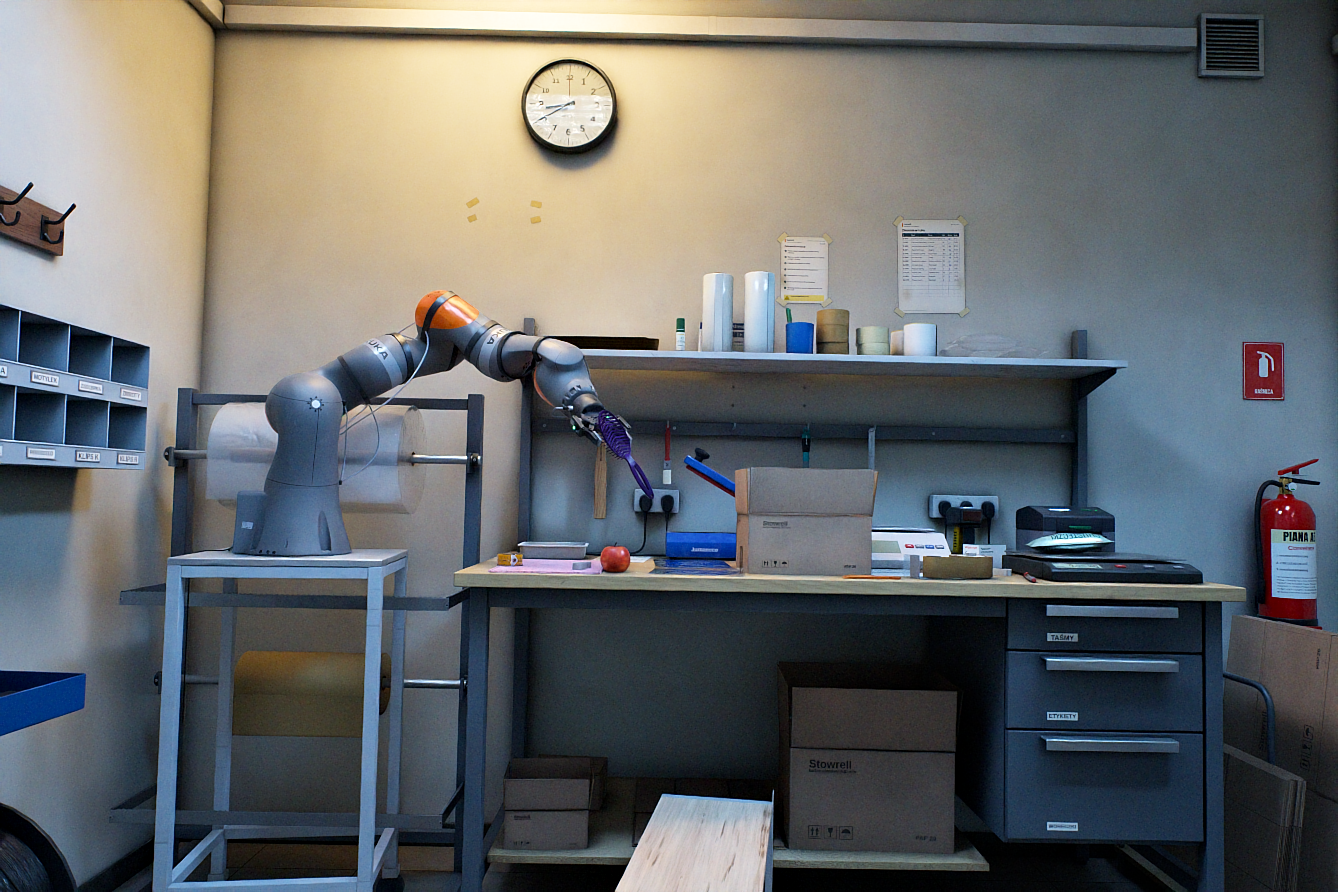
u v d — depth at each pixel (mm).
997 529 2794
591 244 2824
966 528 2554
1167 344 2825
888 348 2610
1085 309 2828
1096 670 2034
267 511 2131
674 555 2560
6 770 1998
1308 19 2876
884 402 2809
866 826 2185
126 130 2390
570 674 2763
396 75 2843
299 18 2808
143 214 2475
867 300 2823
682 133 2843
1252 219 2845
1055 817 2051
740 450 2799
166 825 1967
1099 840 2069
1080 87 2860
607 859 2117
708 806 2032
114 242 2348
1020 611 2072
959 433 2769
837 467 2799
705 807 2025
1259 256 2840
